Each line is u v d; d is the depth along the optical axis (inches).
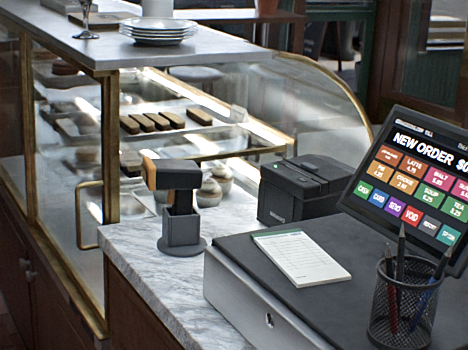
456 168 38.16
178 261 49.36
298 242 43.05
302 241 43.21
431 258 37.14
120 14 69.46
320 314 35.58
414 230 38.62
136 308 48.69
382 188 41.59
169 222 49.47
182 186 48.45
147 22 59.69
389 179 41.47
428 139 40.47
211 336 40.61
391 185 41.12
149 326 46.87
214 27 326.84
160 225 54.95
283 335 36.28
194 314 42.81
